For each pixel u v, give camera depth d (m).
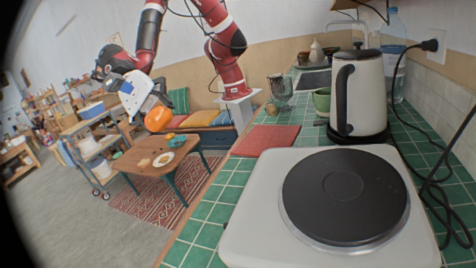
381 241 0.178
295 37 1.867
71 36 2.547
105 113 1.749
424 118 0.481
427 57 0.428
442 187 0.278
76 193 1.852
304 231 0.206
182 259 0.259
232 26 0.778
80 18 2.304
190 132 2.217
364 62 0.365
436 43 0.365
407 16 0.516
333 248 0.187
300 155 0.361
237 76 1.084
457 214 0.215
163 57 2.333
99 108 1.700
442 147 0.359
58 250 1.060
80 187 1.969
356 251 0.177
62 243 1.136
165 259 0.260
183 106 2.450
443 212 0.238
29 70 3.669
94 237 1.227
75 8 2.223
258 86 2.238
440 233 0.211
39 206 1.637
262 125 0.637
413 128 0.459
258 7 1.791
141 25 0.587
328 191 0.253
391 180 0.239
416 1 0.435
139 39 0.583
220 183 0.422
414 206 0.208
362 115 0.408
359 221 0.198
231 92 1.107
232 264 0.199
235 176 0.436
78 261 0.992
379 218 0.194
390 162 0.291
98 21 2.263
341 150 0.324
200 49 2.164
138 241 1.202
